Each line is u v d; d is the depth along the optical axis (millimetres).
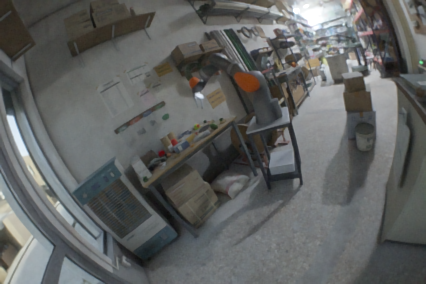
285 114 1126
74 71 1103
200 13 1906
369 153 905
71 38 826
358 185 789
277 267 705
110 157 1415
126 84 1462
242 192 1601
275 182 1463
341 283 338
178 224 1598
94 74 1245
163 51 1658
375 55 1814
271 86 2610
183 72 1812
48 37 778
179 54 1601
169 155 1321
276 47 3058
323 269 500
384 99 1184
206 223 1432
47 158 924
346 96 1084
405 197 206
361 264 336
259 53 2463
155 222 1263
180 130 1848
